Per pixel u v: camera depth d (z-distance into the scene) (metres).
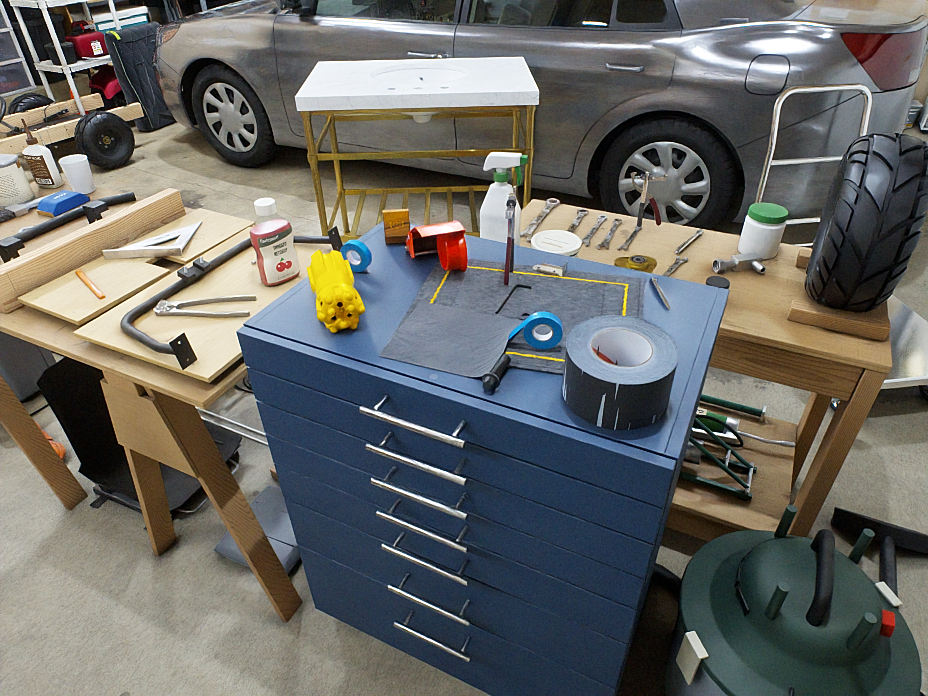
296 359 0.982
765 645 1.045
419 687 1.456
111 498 1.899
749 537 1.270
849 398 1.262
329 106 2.368
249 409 2.235
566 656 1.108
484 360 0.929
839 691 1.007
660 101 2.748
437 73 2.767
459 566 1.103
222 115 3.960
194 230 1.610
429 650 1.344
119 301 1.367
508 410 0.853
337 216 3.517
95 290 1.379
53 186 1.942
